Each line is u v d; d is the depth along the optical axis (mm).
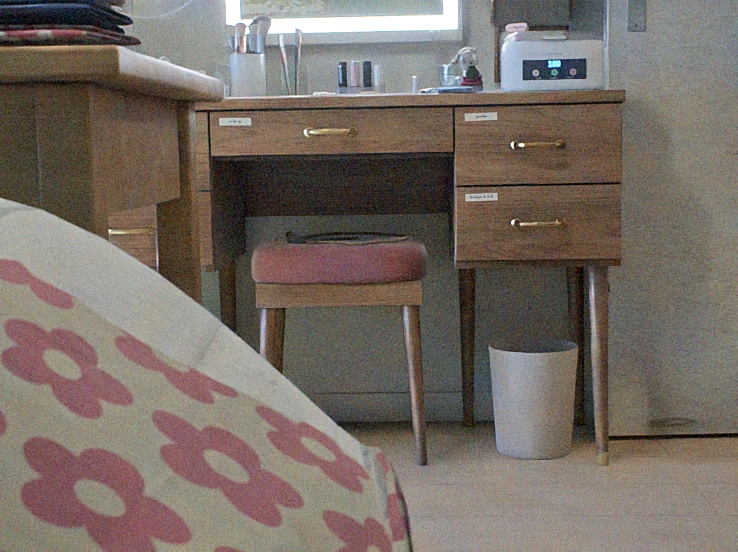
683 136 2478
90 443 432
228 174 2483
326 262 2318
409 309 2348
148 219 2282
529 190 2246
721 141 2481
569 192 2243
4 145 880
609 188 2240
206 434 488
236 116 2252
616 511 2068
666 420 2548
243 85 2523
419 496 2176
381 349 2756
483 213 2255
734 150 2484
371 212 2687
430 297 2737
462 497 2165
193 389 522
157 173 1142
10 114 877
